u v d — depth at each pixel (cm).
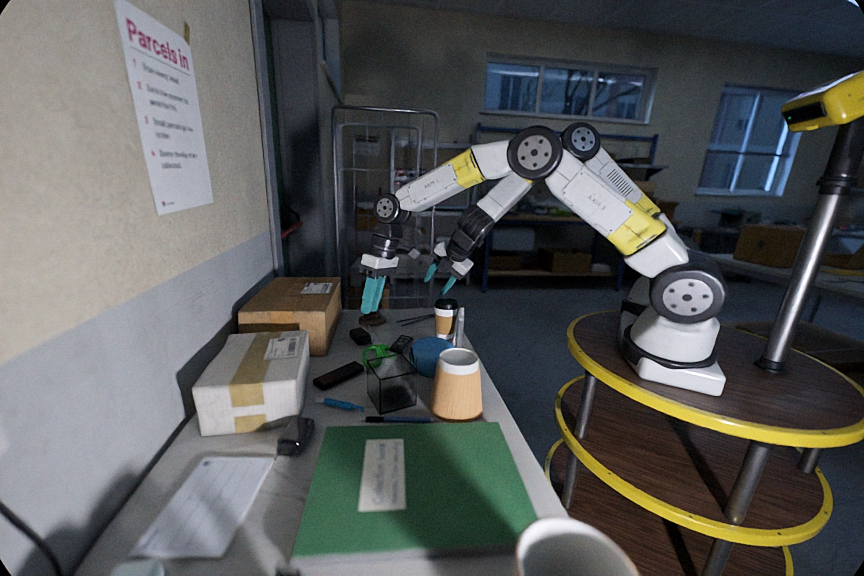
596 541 33.7
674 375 69.3
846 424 60.9
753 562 82.6
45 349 37.3
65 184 39.9
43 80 37.1
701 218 507.1
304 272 230.4
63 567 38.8
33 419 35.9
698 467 79.9
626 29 416.6
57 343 38.8
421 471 51.9
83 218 42.3
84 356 42.3
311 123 205.1
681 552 84.4
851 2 313.9
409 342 93.3
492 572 40.4
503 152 71.8
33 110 36.0
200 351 70.1
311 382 75.7
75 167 41.2
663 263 66.3
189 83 66.1
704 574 72.7
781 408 64.8
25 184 35.2
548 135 67.2
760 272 244.8
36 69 36.2
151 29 55.0
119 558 40.3
